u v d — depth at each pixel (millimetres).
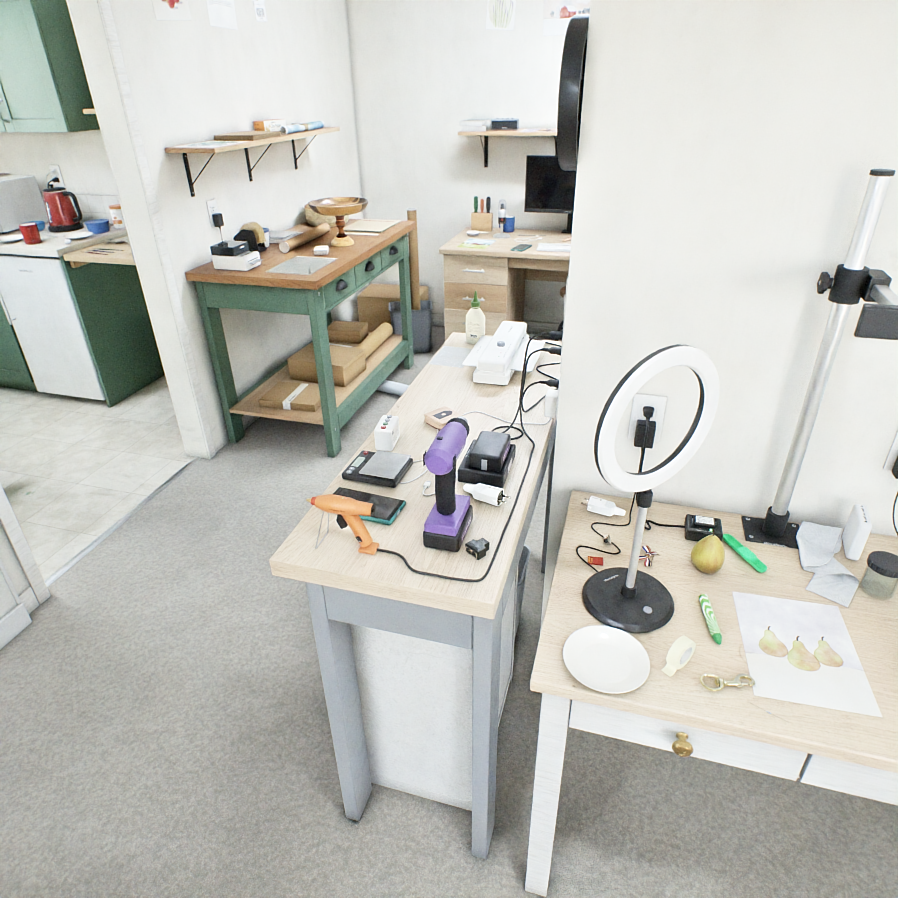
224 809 1644
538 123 3940
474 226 4199
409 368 4085
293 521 2709
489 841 1534
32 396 3843
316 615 1253
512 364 1822
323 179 3924
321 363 2900
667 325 1314
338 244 3194
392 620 1197
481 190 4233
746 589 1260
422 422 1597
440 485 1117
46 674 2030
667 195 1196
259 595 2324
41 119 3217
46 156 3672
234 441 3292
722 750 1062
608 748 1772
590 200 1239
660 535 1412
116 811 1644
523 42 3752
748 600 1233
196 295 2922
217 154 2937
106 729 1853
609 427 969
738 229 1190
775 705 1029
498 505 1277
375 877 1497
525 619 2198
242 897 1466
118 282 3626
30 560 2236
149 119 2516
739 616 1198
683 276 1259
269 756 1770
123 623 2216
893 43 1001
